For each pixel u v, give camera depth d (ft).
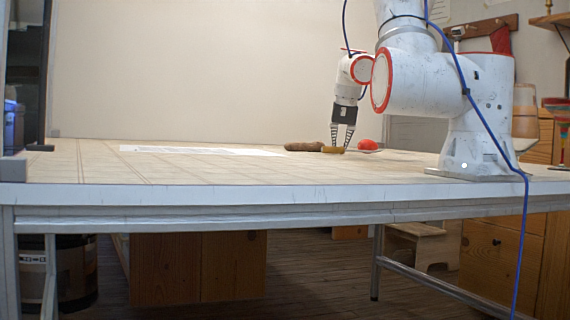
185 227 2.010
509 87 2.790
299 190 2.175
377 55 2.900
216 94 6.340
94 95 5.718
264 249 7.348
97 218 1.885
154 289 6.691
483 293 6.587
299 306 7.072
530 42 7.961
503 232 6.329
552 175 3.395
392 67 2.667
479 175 2.671
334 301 7.348
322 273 8.810
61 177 1.948
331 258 9.888
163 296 6.750
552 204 2.989
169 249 6.751
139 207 1.927
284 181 2.286
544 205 2.935
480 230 6.716
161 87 6.045
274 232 12.109
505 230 6.299
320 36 6.891
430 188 2.476
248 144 6.370
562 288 5.409
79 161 2.710
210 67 6.283
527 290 5.893
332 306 7.127
